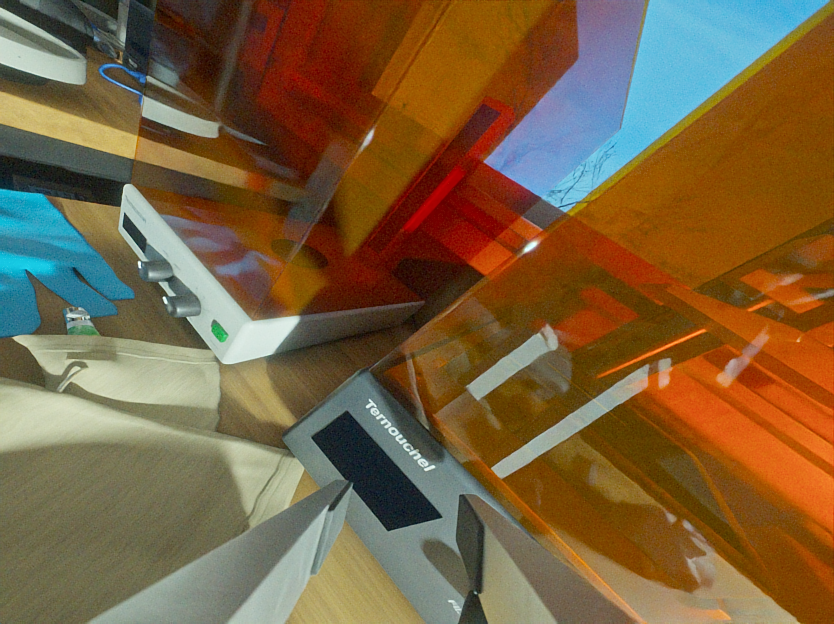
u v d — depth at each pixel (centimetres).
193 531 13.8
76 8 36.0
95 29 45.6
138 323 21.4
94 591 10.6
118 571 11.5
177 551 13.0
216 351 21.3
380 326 35.9
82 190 64.2
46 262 20.7
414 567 14.9
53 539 11.4
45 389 13.7
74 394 14.7
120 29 53.7
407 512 14.2
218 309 19.7
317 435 16.7
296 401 23.3
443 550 13.5
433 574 14.2
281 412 21.8
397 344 38.5
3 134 25.8
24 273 19.7
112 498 13.1
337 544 17.0
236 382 21.8
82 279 21.8
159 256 22.9
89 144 27.1
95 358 15.8
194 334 23.2
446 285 42.6
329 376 27.4
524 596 5.4
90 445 14.1
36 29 26.7
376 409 13.8
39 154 28.2
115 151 28.6
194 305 20.4
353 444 15.2
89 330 17.6
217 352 21.2
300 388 24.5
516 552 6.5
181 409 17.9
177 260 21.4
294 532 6.3
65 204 26.9
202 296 20.5
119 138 27.9
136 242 24.5
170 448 15.7
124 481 13.8
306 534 6.6
